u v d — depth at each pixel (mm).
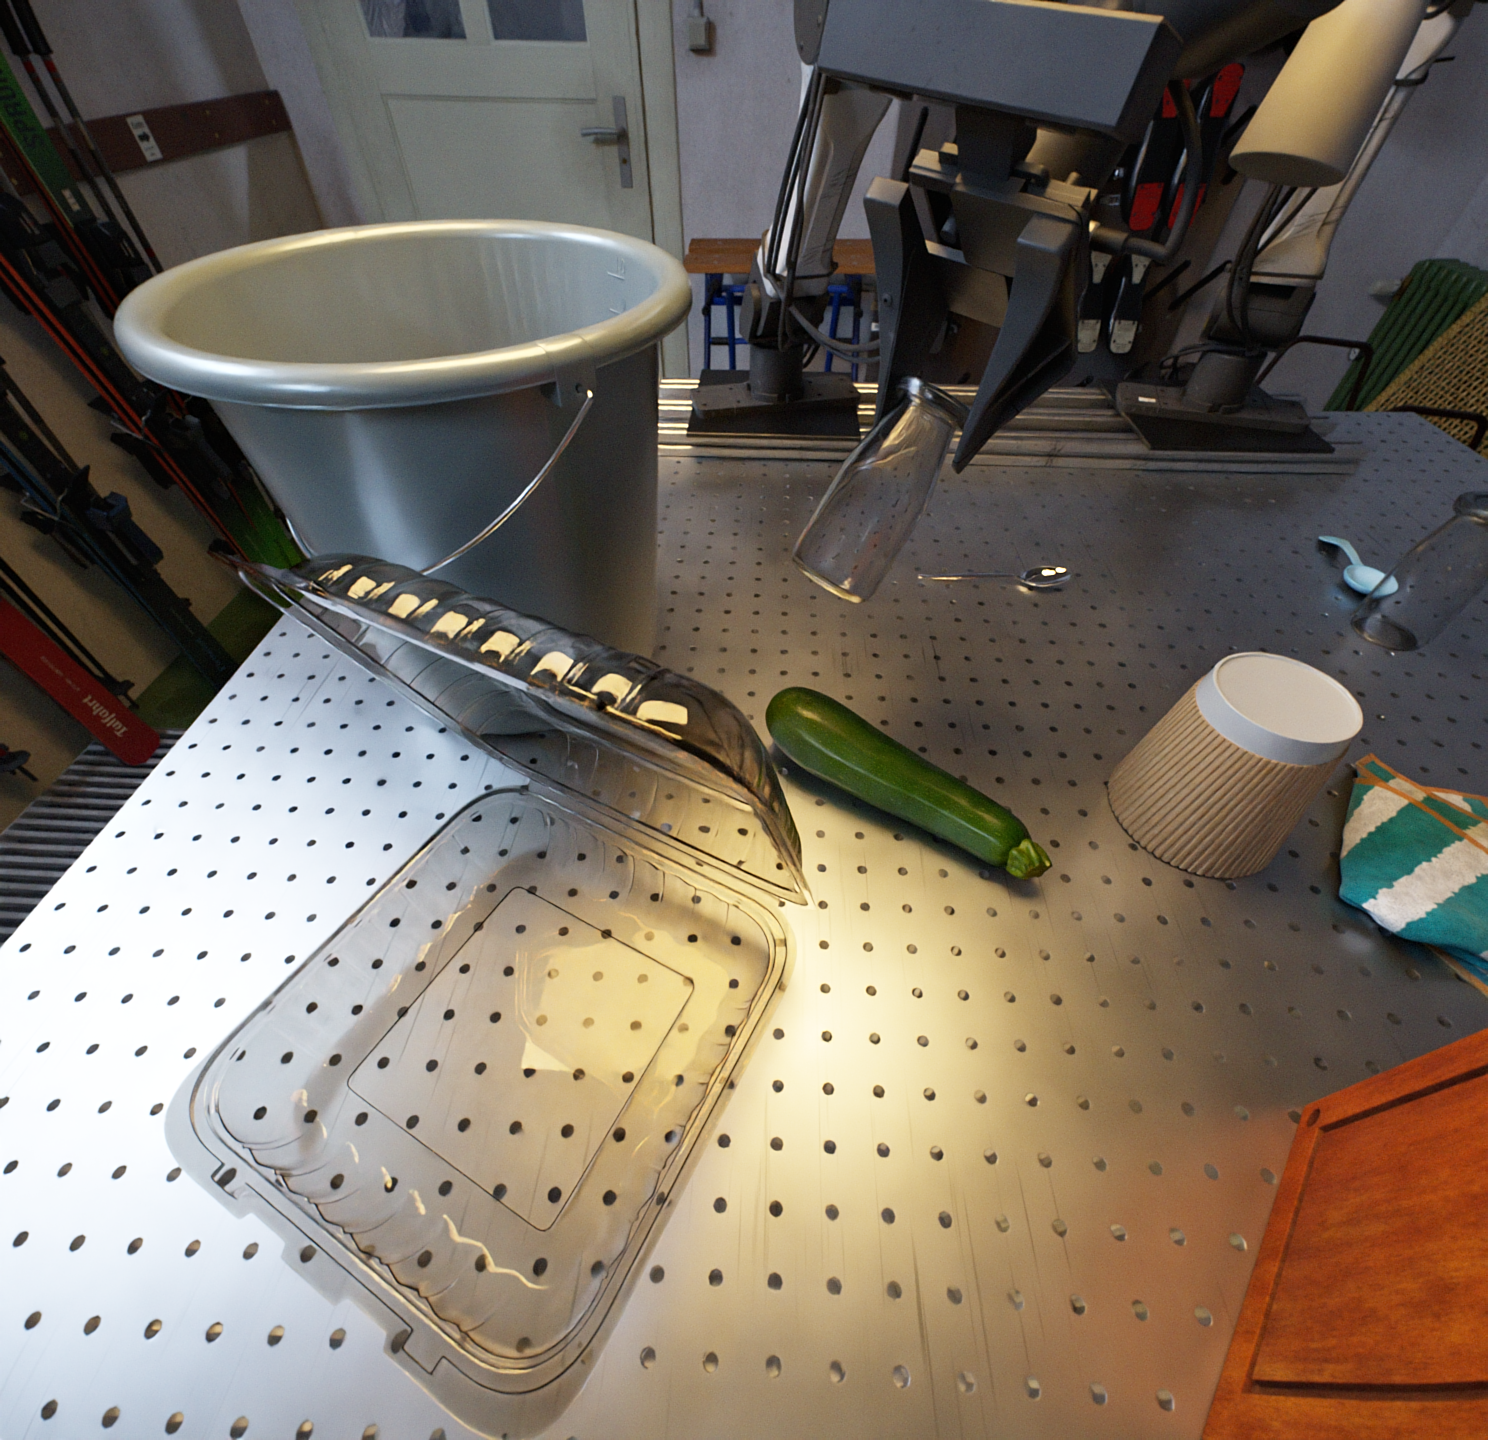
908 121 2095
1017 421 823
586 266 457
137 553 1517
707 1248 296
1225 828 398
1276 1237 291
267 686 539
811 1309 283
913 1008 368
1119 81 217
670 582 635
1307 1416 220
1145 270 2085
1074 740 501
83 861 430
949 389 881
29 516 1435
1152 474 783
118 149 1689
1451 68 1988
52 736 1615
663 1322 280
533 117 2175
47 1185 314
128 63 1736
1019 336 316
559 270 468
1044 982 377
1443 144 2110
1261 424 779
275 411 309
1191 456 780
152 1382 269
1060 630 588
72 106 1488
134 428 1577
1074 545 680
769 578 639
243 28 2085
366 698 530
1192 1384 269
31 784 1577
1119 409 816
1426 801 458
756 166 2243
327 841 440
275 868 426
